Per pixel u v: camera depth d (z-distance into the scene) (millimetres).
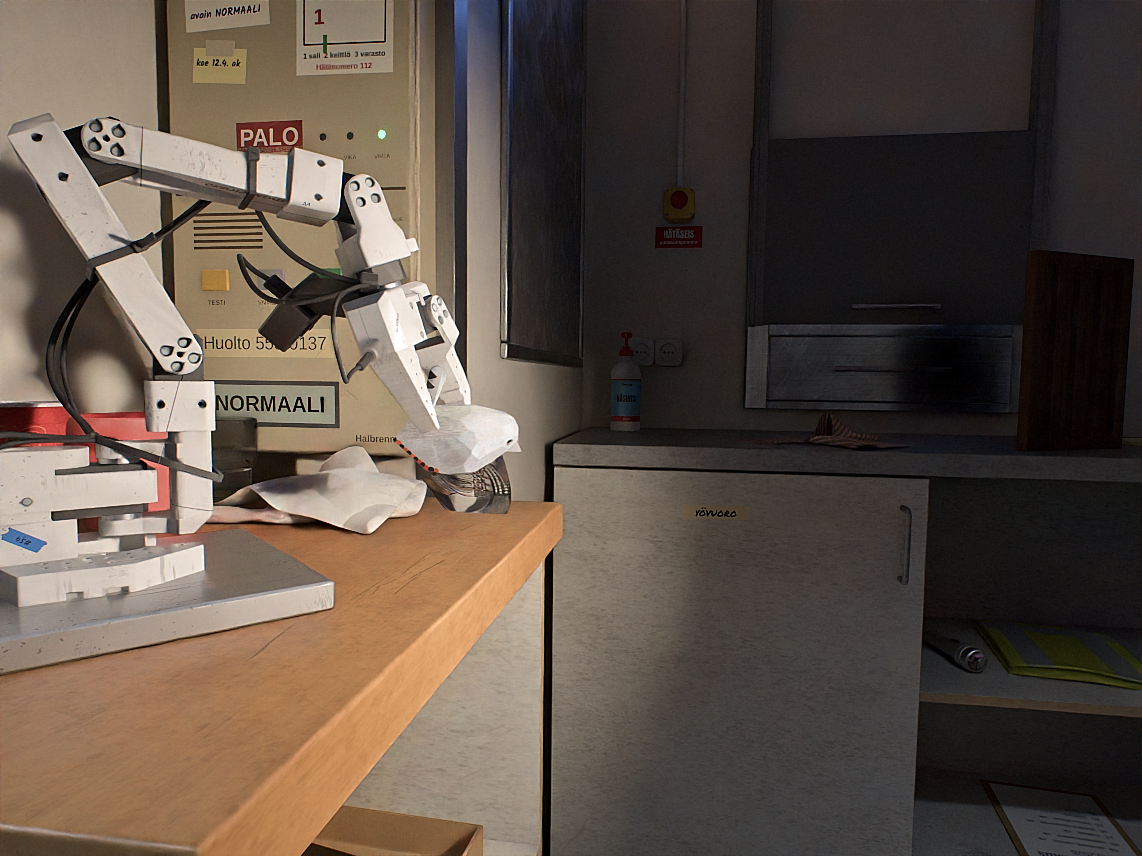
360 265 461
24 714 275
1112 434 1284
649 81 1664
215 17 745
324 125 737
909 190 1551
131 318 384
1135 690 1250
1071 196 1548
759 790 1257
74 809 215
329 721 274
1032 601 1602
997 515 1601
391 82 723
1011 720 1627
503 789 786
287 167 423
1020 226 1524
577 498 1270
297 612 389
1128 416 1561
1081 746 1608
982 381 1562
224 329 769
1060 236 1557
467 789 792
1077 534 1579
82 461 387
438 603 417
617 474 1256
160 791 225
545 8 1205
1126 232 1537
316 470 832
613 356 1720
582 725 1297
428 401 487
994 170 1524
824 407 1627
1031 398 1207
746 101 1635
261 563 436
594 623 1281
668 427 1713
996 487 1597
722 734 1260
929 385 1579
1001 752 1635
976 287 1545
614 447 1251
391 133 727
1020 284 1531
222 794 224
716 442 1319
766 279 1609
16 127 355
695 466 1233
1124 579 1571
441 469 514
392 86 723
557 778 1312
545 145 1230
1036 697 1217
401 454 751
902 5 1572
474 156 856
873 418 1641
